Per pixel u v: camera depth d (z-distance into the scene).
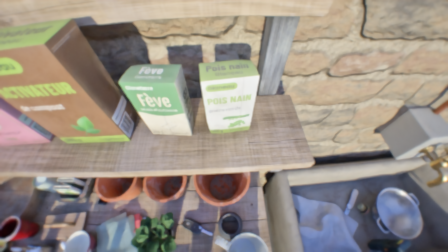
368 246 0.743
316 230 0.748
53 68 0.162
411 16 0.274
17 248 0.427
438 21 0.280
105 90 0.229
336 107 0.530
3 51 0.140
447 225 0.679
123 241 0.542
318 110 0.529
